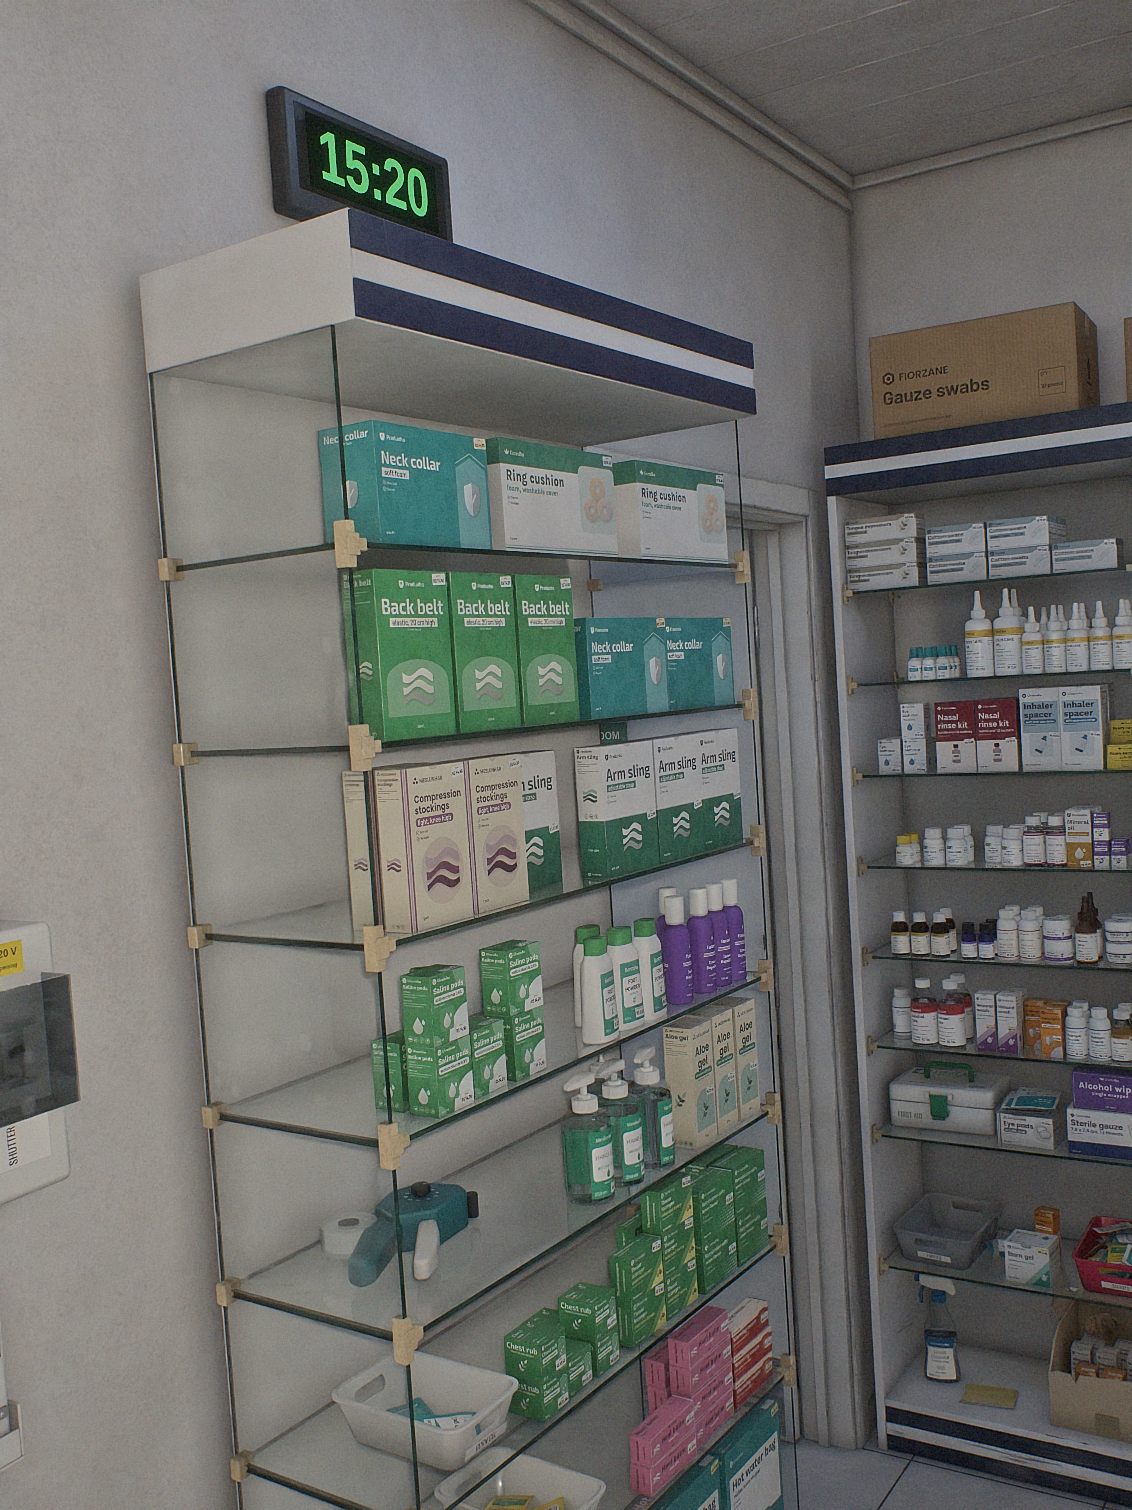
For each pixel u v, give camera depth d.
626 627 1.836
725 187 2.836
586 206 2.385
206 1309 1.622
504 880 1.625
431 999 1.506
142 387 1.577
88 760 1.503
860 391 3.420
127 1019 1.538
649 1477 1.843
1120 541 2.888
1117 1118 2.939
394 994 1.850
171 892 1.594
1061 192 3.142
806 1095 3.216
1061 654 2.931
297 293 1.419
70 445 1.494
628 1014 1.835
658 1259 1.879
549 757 1.778
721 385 1.974
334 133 1.808
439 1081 1.513
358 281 1.378
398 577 1.479
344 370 1.599
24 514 1.444
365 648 1.462
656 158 2.596
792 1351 3.278
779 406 3.032
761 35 2.582
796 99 2.885
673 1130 1.908
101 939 1.512
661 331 1.844
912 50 2.690
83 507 1.506
